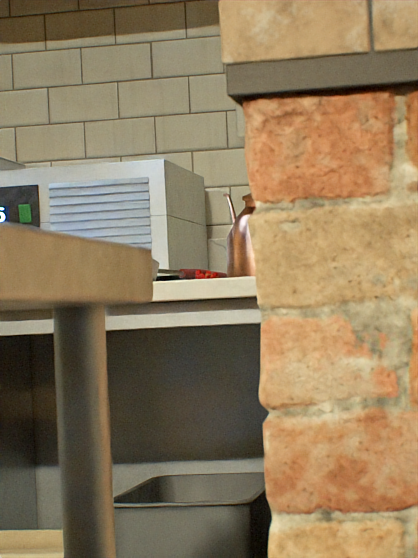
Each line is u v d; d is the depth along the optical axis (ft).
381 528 3.916
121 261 3.539
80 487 3.675
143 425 9.865
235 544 7.557
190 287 7.311
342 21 3.920
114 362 9.910
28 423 9.902
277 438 3.988
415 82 3.910
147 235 8.653
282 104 3.992
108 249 3.422
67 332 3.691
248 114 4.016
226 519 7.556
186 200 9.235
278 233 3.995
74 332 3.685
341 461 3.953
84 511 3.673
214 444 9.770
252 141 4.014
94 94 10.181
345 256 3.963
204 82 10.035
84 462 3.677
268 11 3.959
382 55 3.907
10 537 8.522
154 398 9.854
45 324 7.620
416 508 3.925
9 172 8.822
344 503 3.952
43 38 10.260
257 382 9.723
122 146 10.136
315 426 3.965
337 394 3.973
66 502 3.697
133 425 9.878
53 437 9.982
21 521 9.648
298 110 3.985
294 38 3.944
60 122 10.229
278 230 3.996
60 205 8.747
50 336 9.999
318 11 3.933
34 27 10.273
